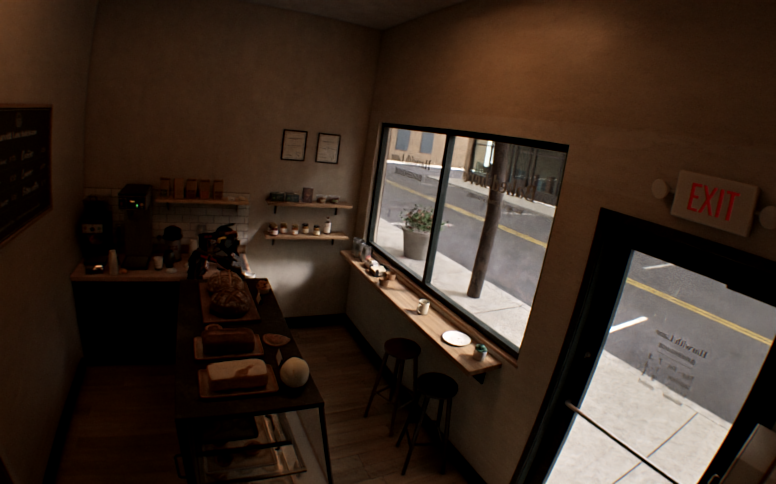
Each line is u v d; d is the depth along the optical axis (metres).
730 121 1.182
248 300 1.710
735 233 1.142
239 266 3.142
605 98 1.697
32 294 1.817
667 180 1.434
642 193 1.540
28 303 1.749
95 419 2.258
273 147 3.702
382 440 2.798
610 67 1.660
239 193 3.661
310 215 4.072
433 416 2.910
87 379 2.628
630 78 1.569
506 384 2.238
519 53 2.197
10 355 1.445
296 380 1.246
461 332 2.616
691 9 1.268
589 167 1.792
